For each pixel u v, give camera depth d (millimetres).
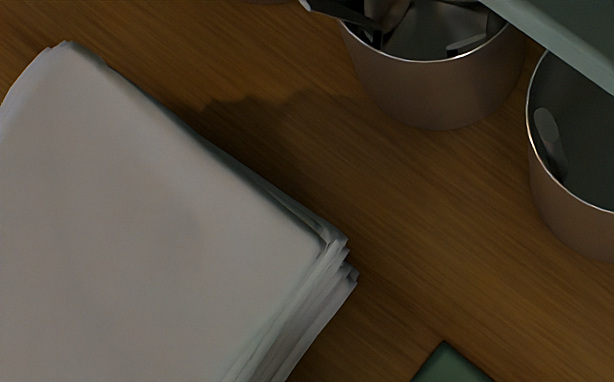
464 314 796
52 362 680
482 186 814
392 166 818
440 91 752
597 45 412
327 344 793
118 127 709
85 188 702
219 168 702
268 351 726
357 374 789
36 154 707
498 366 788
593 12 414
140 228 696
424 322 795
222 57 837
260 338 689
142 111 710
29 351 682
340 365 790
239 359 687
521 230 807
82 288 689
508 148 819
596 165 810
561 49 422
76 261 693
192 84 833
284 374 766
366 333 794
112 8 847
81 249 694
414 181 816
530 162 744
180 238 694
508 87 807
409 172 817
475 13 835
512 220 809
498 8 428
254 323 683
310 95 830
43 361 681
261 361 724
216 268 690
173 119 710
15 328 685
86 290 689
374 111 827
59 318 686
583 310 795
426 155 819
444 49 830
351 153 821
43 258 693
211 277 689
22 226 698
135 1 847
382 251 806
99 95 713
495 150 819
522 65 817
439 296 799
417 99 766
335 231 702
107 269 691
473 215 810
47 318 686
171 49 839
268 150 822
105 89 714
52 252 694
